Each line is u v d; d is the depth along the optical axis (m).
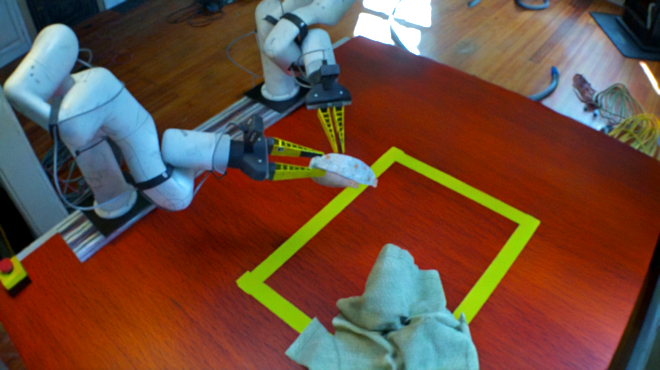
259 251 1.140
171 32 3.776
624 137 2.578
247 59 3.347
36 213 1.635
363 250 1.129
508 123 1.446
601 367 0.870
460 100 1.538
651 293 1.835
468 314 0.991
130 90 3.166
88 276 1.099
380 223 1.185
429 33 3.521
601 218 1.155
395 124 1.459
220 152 0.922
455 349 0.897
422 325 0.876
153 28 3.872
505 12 3.801
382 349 0.910
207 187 1.302
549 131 1.413
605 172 1.275
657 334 1.493
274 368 0.927
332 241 1.152
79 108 0.731
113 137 0.829
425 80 1.629
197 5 4.149
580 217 1.162
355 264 1.101
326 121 1.097
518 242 1.119
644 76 3.094
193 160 0.913
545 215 1.174
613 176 1.262
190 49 3.524
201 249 1.150
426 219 1.187
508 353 0.919
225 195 1.277
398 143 1.395
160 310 1.030
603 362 0.877
